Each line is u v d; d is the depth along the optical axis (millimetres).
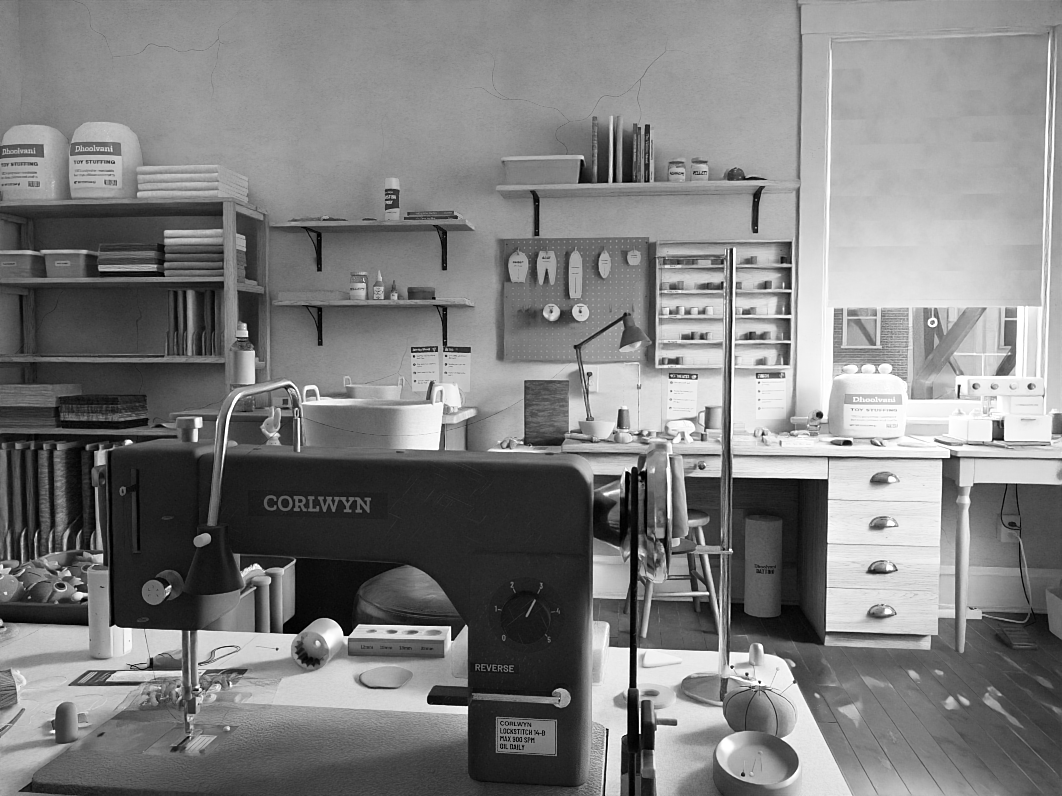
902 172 3712
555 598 705
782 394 3812
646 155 3637
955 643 3231
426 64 3923
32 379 4147
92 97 4113
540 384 3705
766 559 3623
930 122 3691
